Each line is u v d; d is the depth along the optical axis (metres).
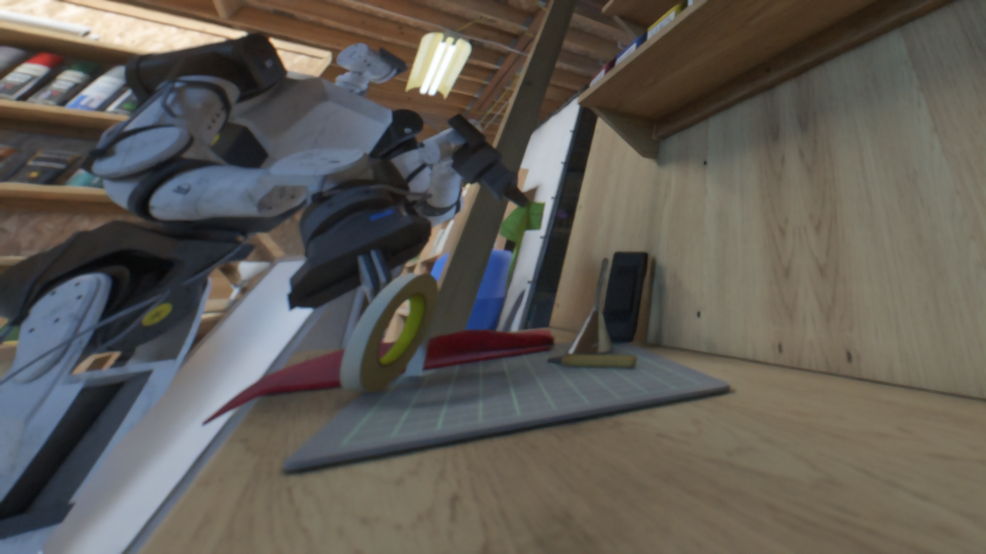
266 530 0.157
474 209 1.576
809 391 0.318
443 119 4.485
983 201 0.329
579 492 0.177
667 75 0.653
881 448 0.210
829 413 0.266
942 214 0.349
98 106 1.505
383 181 0.571
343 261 0.428
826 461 0.198
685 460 0.205
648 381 0.347
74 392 0.553
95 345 0.599
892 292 0.355
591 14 2.777
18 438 0.509
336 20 2.700
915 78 0.424
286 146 0.754
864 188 0.417
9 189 1.290
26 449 0.511
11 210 1.380
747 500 0.166
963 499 0.161
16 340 1.211
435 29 3.039
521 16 2.829
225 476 0.205
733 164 0.602
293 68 2.038
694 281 0.562
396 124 1.025
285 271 1.799
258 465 0.217
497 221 1.607
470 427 0.249
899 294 0.350
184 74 0.639
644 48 0.582
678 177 0.706
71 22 1.651
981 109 0.360
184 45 1.828
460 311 1.406
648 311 0.616
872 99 0.455
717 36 0.552
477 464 0.208
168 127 0.544
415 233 0.483
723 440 0.228
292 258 1.839
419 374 0.396
